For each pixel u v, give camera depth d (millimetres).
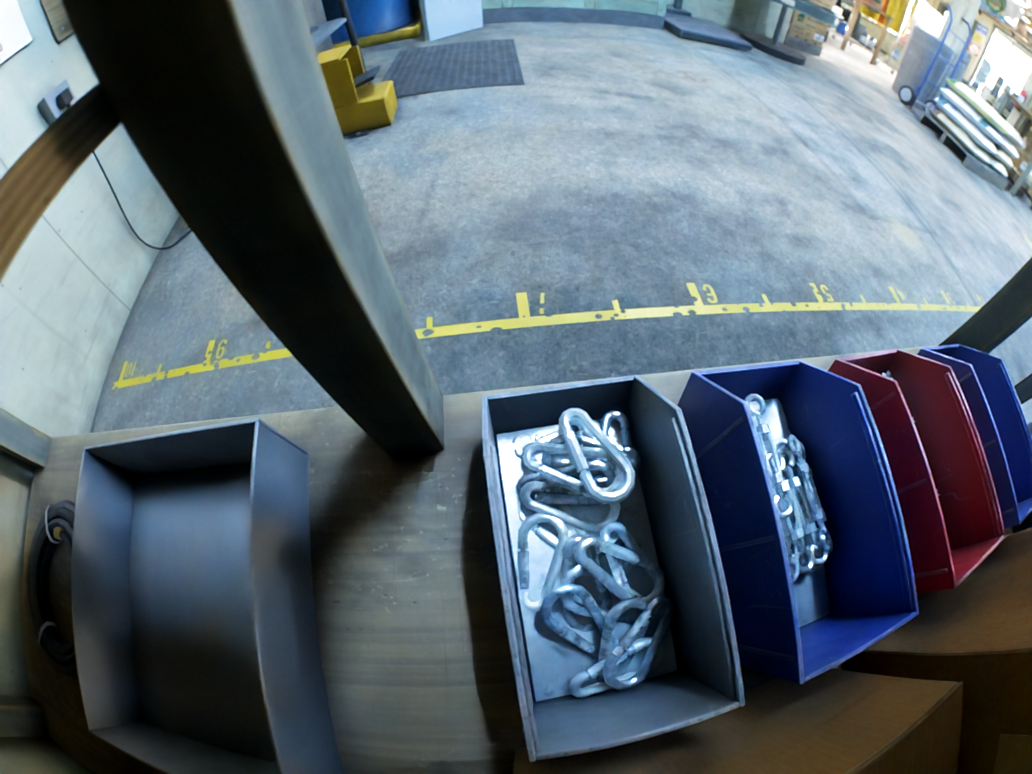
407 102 1034
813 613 297
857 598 261
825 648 214
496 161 842
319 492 369
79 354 519
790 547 321
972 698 101
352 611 318
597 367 595
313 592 323
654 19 1519
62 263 444
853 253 737
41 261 381
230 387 587
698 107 1034
